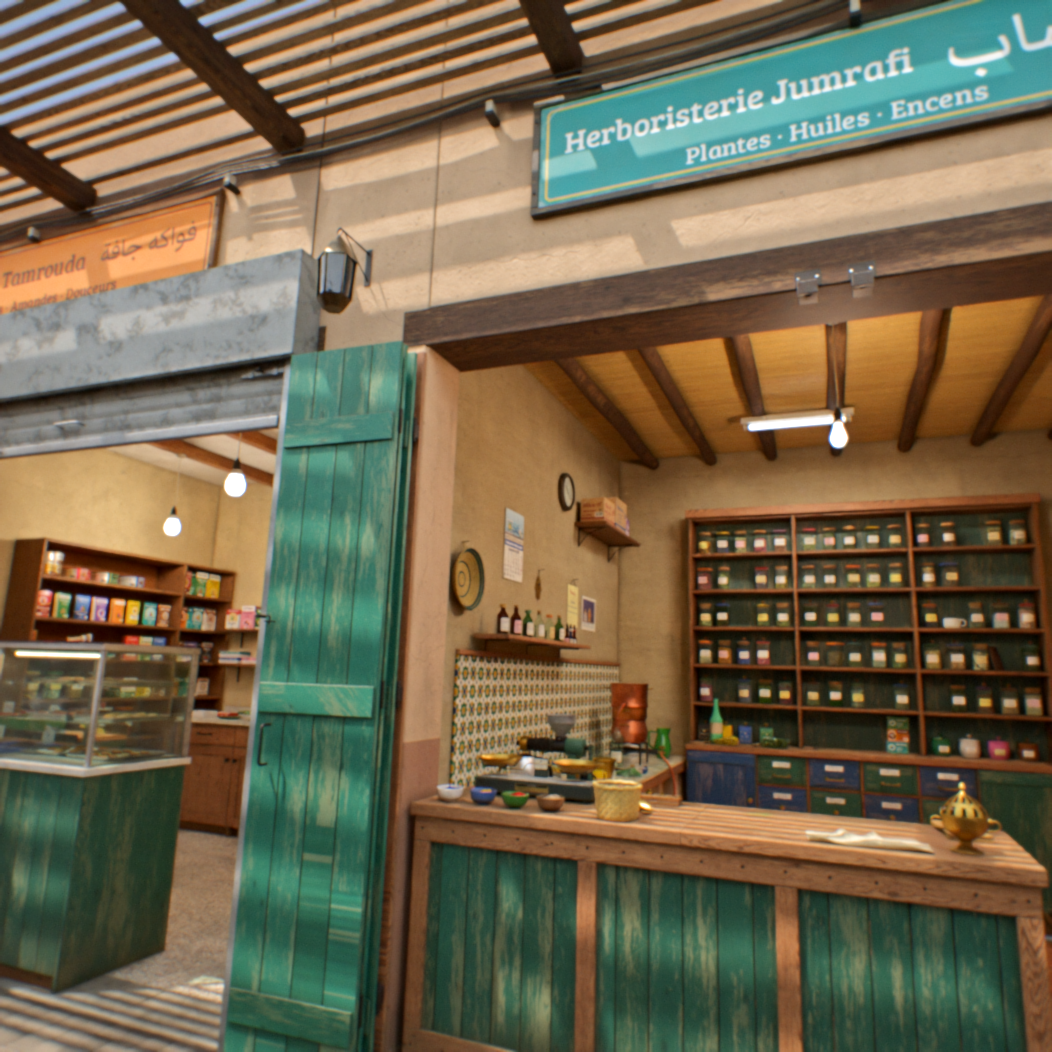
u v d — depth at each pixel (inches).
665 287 101.28
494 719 142.95
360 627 100.49
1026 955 75.27
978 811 81.81
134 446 237.45
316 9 109.09
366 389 107.59
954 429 198.00
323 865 95.71
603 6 107.10
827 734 200.22
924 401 179.12
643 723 191.76
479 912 97.42
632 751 188.26
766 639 210.46
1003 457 197.40
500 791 110.38
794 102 98.61
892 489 205.96
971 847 82.30
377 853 97.78
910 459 205.70
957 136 90.90
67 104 129.41
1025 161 87.49
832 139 95.73
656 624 223.05
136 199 141.73
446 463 118.20
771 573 213.31
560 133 111.48
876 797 180.54
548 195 110.19
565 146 110.71
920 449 205.24
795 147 97.38
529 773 125.93
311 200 129.18
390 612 101.62
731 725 207.03
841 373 155.56
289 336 117.17
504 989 94.38
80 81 124.15
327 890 94.87
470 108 116.98
